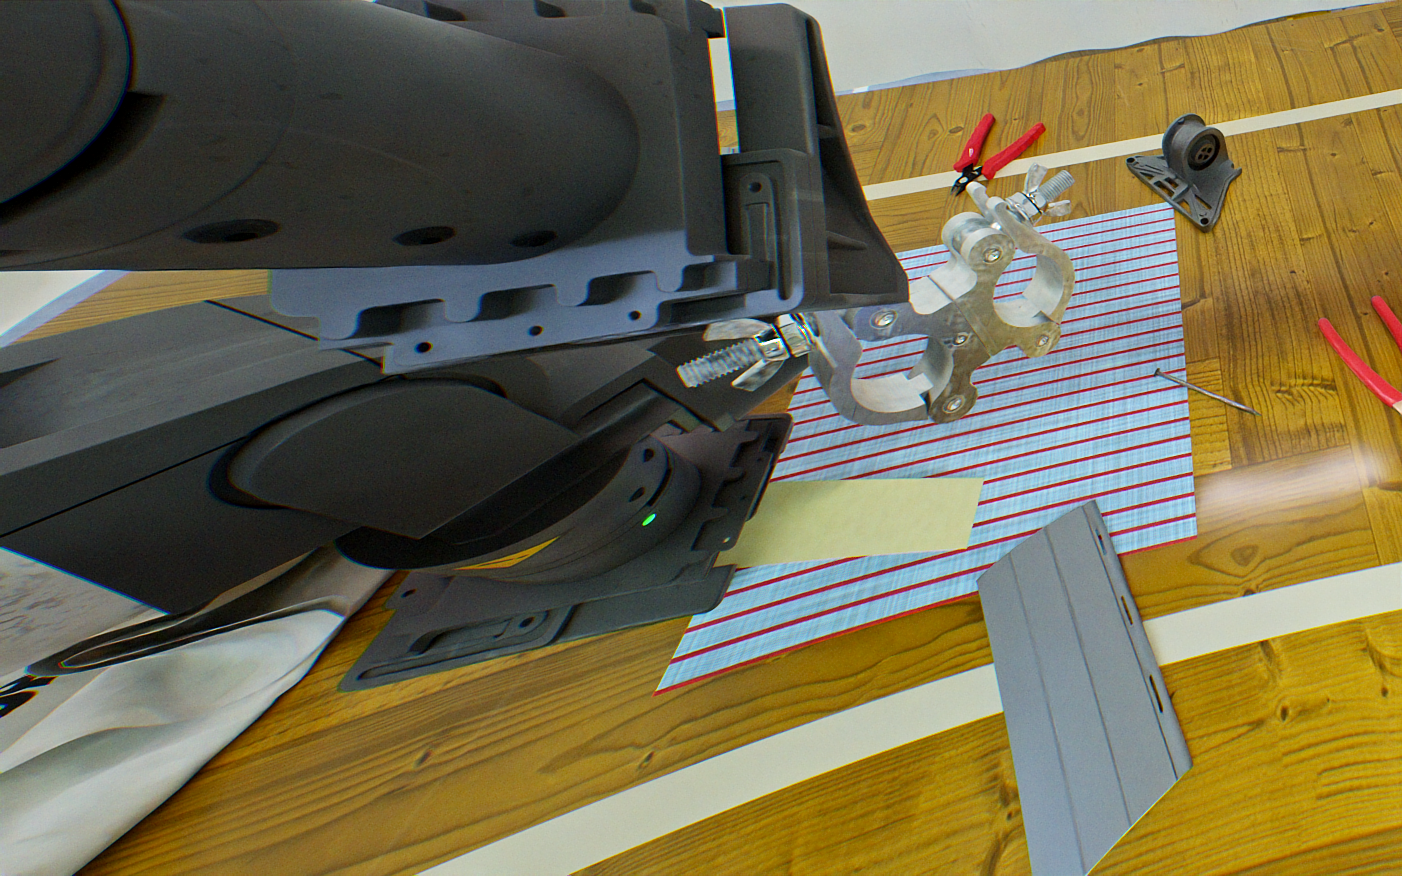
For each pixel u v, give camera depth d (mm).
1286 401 503
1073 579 423
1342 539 437
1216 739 381
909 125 777
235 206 128
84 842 428
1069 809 359
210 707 459
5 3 112
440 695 455
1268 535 443
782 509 433
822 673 426
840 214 231
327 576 490
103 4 118
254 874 421
